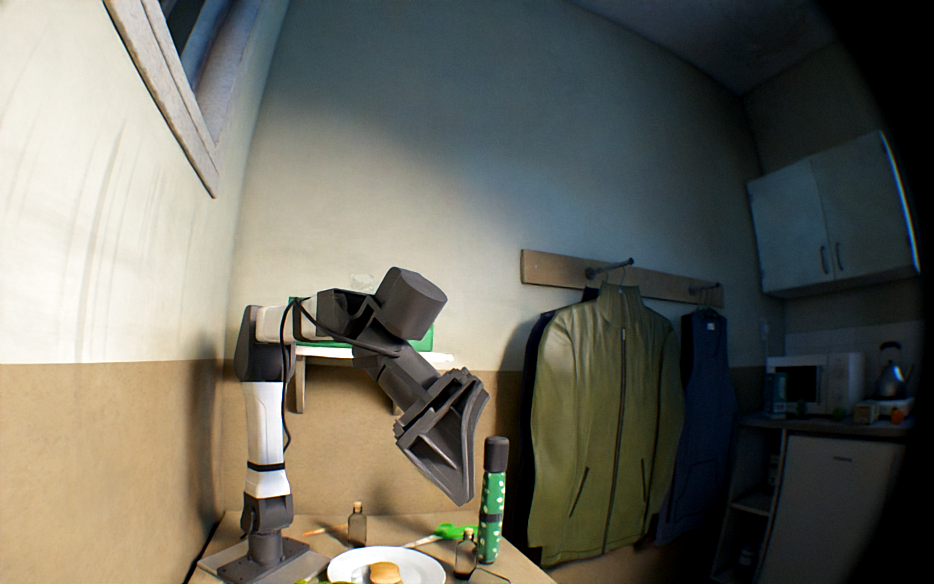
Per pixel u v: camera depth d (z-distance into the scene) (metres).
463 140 1.130
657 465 0.980
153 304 0.479
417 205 1.074
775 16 0.956
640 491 0.953
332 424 0.965
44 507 0.211
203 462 0.728
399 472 0.987
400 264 1.046
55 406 0.250
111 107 0.289
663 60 1.463
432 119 1.116
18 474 0.186
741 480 1.271
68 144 0.235
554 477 0.896
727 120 1.546
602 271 1.087
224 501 0.880
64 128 0.223
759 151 1.578
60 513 0.232
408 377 0.395
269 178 0.993
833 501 0.737
